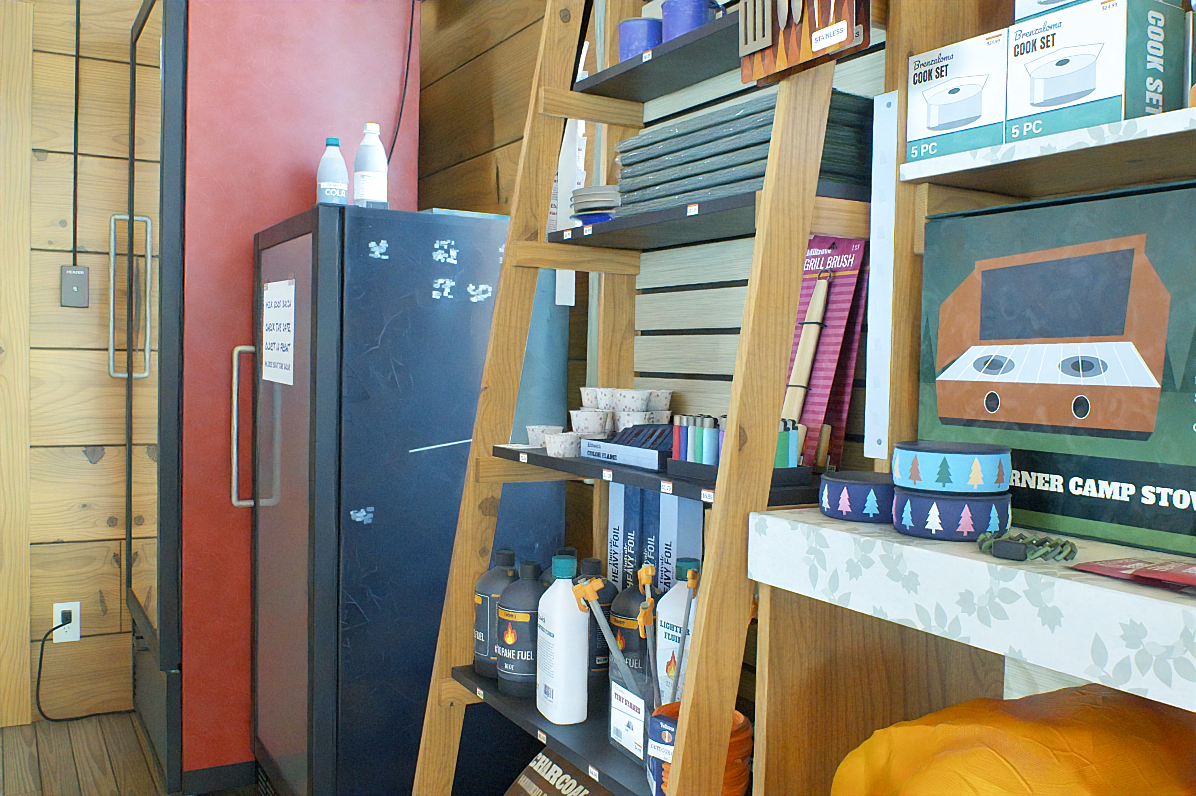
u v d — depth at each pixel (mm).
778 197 1215
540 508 2222
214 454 2445
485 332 2142
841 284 1435
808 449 1401
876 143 1273
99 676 3063
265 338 2363
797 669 1201
